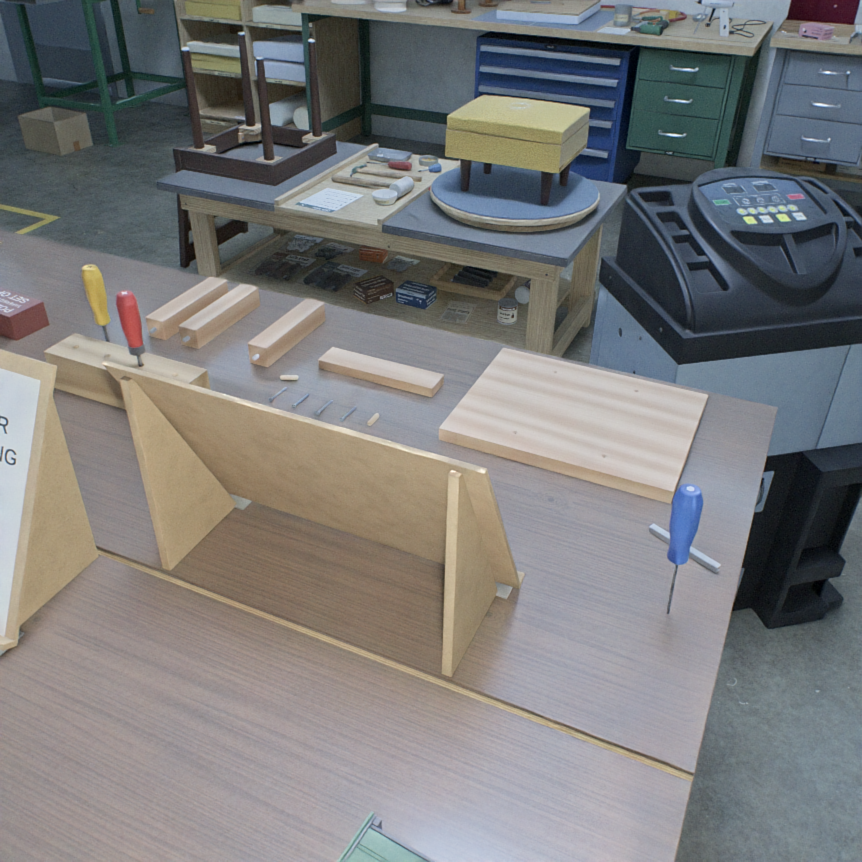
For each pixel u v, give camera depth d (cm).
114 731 88.4
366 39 532.9
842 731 189.8
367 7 457.4
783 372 177.2
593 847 78.8
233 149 352.5
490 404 136.5
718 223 171.1
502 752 86.9
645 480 120.8
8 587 96.0
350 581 106.7
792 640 211.3
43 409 92.4
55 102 542.6
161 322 154.9
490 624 101.1
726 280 168.5
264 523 115.5
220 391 142.8
